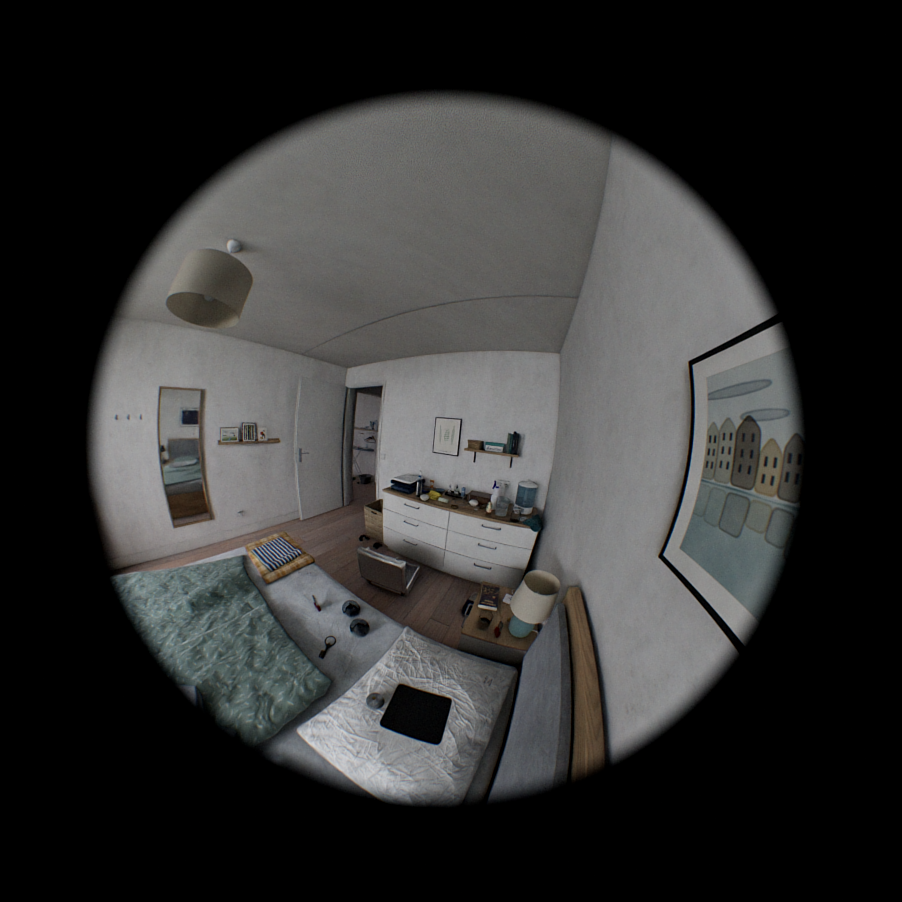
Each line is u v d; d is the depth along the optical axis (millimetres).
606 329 508
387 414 2505
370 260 687
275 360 1704
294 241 421
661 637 92
